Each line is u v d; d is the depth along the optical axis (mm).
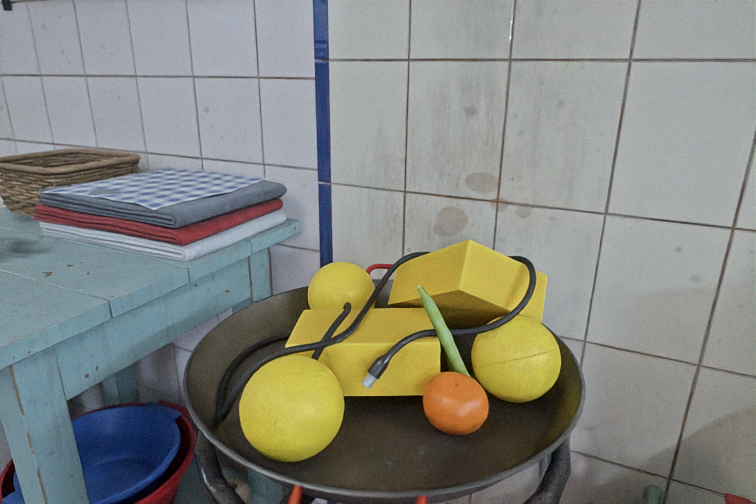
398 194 851
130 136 1084
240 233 825
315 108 871
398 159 832
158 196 784
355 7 789
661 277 712
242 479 1142
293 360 435
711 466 759
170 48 968
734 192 645
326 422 415
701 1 604
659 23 628
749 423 718
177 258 734
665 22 625
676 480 790
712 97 627
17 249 775
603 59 667
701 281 692
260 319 651
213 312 848
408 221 858
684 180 666
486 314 562
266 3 853
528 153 742
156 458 1128
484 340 507
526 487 911
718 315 695
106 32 1028
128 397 1247
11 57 1178
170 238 722
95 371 661
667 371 746
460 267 514
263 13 861
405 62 780
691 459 769
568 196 735
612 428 809
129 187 843
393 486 418
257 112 925
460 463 443
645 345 749
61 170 877
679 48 627
